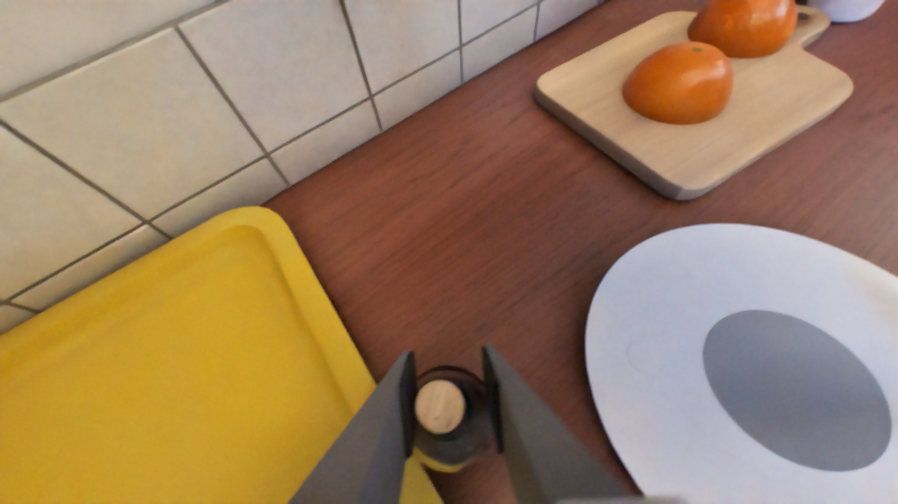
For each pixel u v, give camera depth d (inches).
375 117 12.41
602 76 11.98
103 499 7.67
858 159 9.64
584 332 8.25
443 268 9.66
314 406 8.07
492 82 13.64
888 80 10.95
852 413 6.25
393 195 11.31
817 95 10.23
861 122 10.27
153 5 7.29
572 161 11.01
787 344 6.95
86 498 7.72
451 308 9.02
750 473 6.01
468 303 9.03
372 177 11.86
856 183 9.28
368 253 10.27
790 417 6.34
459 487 7.02
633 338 7.39
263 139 10.37
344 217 11.11
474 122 12.59
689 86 9.75
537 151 11.44
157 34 7.44
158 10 7.38
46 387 9.27
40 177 7.85
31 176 7.75
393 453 3.48
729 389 6.68
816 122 10.33
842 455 5.97
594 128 10.83
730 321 7.31
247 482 7.45
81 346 9.78
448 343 8.56
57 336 9.64
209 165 9.93
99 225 9.27
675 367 7.01
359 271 9.99
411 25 10.74
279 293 9.75
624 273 8.16
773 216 9.11
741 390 6.65
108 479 7.87
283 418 8.03
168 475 7.74
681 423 6.51
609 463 6.89
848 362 6.66
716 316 7.41
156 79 7.91
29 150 7.44
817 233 8.72
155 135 8.64
